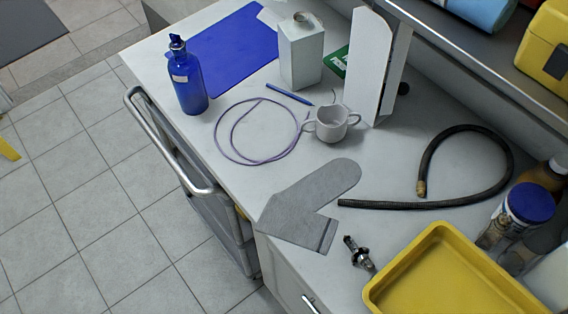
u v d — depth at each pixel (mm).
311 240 888
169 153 1116
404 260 831
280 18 1248
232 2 1330
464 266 839
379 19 810
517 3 713
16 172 2109
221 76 1154
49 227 1933
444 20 696
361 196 941
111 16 2741
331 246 881
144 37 2610
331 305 816
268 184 969
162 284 1766
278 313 1681
